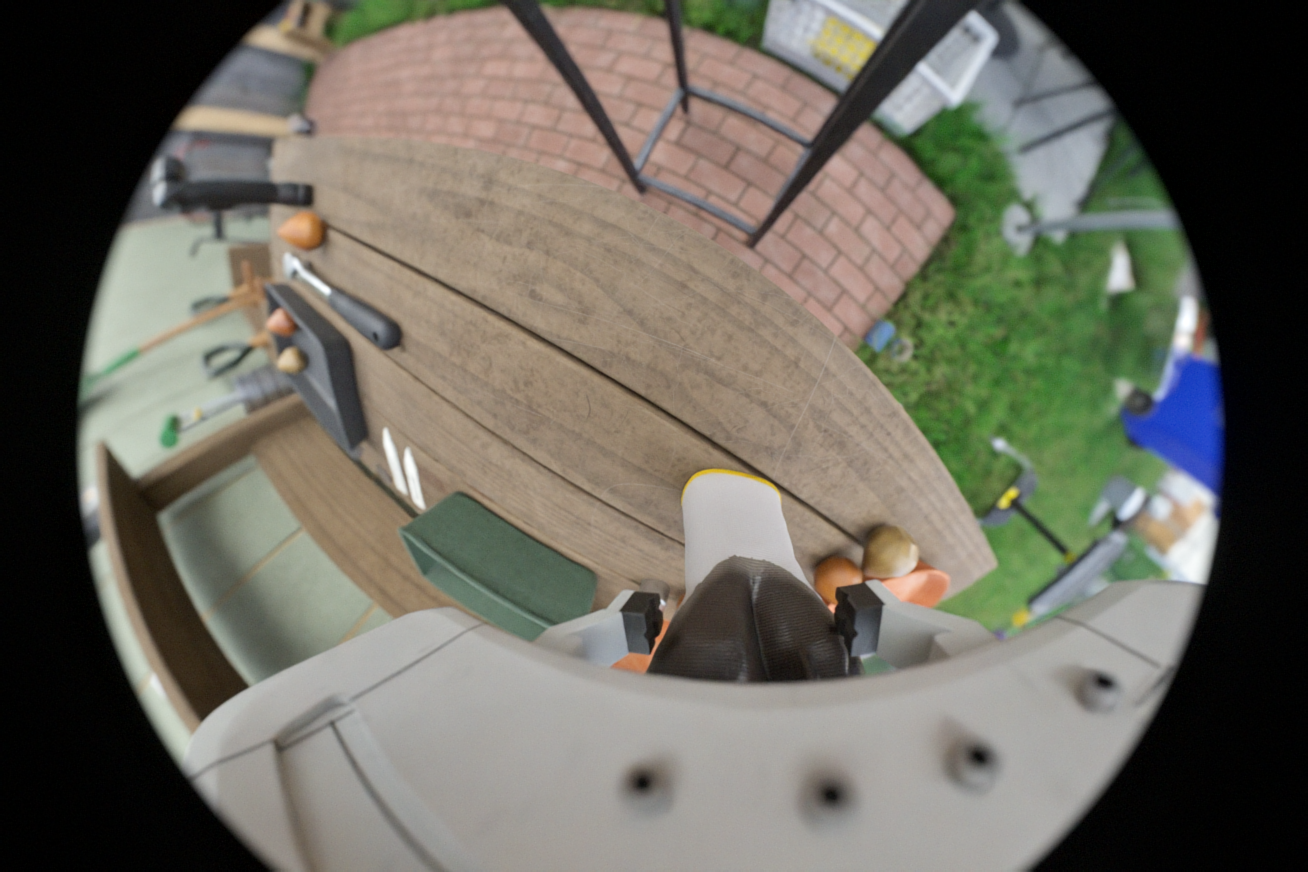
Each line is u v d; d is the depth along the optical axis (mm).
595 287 108
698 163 570
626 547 205
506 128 538
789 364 109
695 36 290
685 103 426
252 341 199
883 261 583
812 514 152
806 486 140
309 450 246
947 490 117
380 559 242
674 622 75
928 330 638
